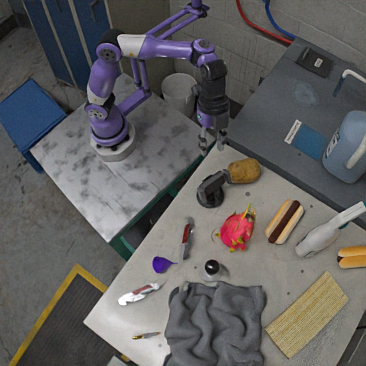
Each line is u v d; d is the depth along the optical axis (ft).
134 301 2.591
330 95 3.522
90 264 5.937
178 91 7.267
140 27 5.013
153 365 2.365
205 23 5.248
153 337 2.471
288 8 3.961
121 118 2.969
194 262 2.741
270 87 3.557
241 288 2.525
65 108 7.577
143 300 2.608
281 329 2.435
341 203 2.933
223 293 2.420
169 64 6.653
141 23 4.963
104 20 4.368
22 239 6.148
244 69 5.707
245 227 2.518
